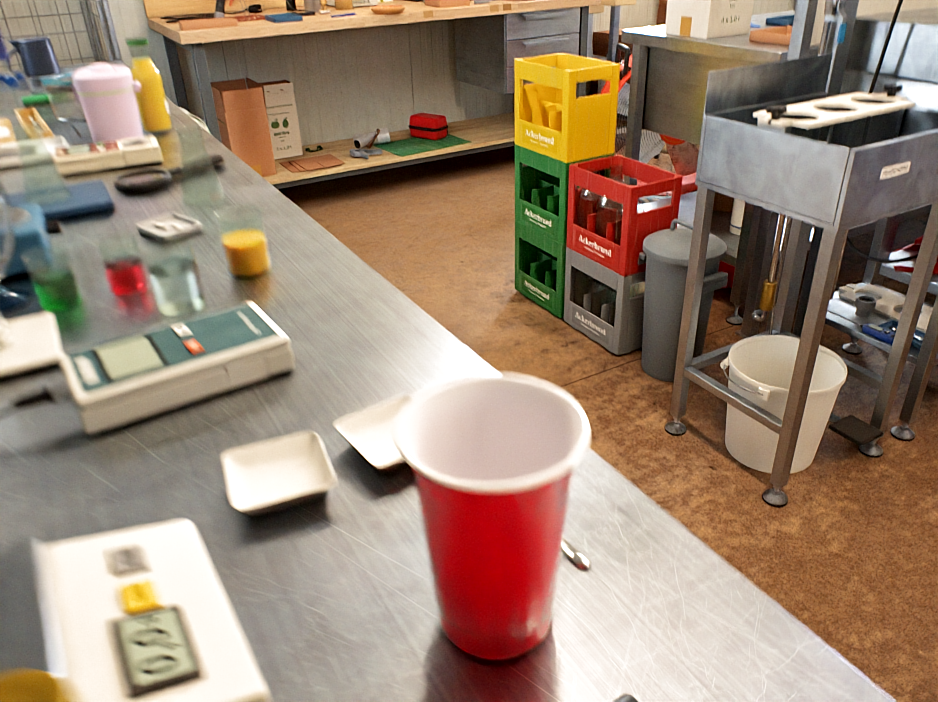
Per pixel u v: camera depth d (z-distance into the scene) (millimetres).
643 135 3514
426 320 759
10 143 1406
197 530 503
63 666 350
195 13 3665
